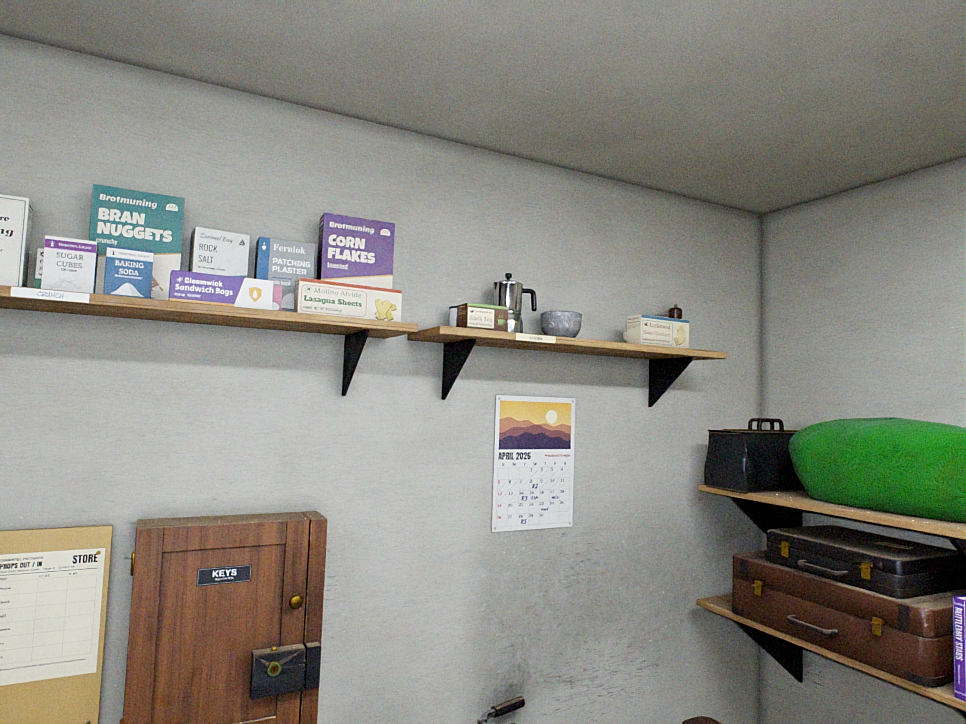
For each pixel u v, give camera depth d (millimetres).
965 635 1518
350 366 1702
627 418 2224
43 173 1470
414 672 1825
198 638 1472
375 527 1792
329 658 1717
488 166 2014
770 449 2156
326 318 1513
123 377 1525
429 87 1625
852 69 1472
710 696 2343
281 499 1679
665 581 2269
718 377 2436
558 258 2121
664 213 2348
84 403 1487
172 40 1448
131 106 1560
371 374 1807
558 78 1558
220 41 1446
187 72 1591
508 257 2032
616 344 1911
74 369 1481
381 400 1817
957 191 1956
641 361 2265
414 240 1887
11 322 1430
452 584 1892
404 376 1853
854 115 1698
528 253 2068
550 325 1962
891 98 1600
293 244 1629
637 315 2068
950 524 1607
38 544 1423
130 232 1476
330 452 1744
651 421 2274
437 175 1931
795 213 2454
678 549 2304
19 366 1433
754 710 2443
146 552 1425
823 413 2301
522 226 2062
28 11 1355
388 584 1802
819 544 1878
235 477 1630
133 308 1344
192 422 1590
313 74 1580
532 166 2090
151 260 1431
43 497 1442
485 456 1962
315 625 1587
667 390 2315
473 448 1944
